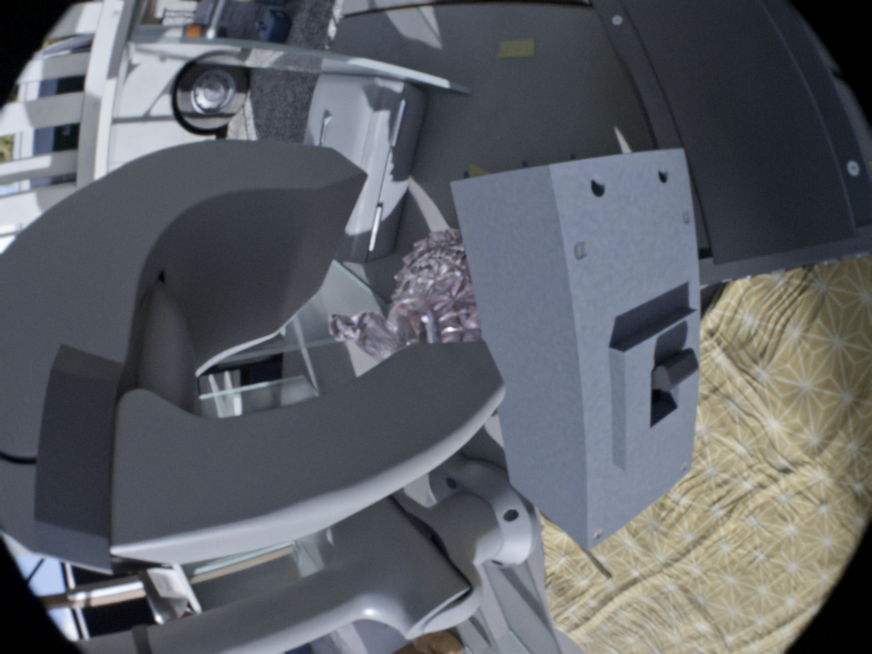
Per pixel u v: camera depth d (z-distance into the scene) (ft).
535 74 0.884
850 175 0.329
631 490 0.564
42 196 0.812
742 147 0.456
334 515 0.233
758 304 0.602
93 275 0.192
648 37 0.524
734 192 0.481
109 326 0.184
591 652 0.927
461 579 0.877
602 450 0.512
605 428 0.504
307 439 0.210
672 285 0.506
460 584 0.856
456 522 1.014
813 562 0.482
